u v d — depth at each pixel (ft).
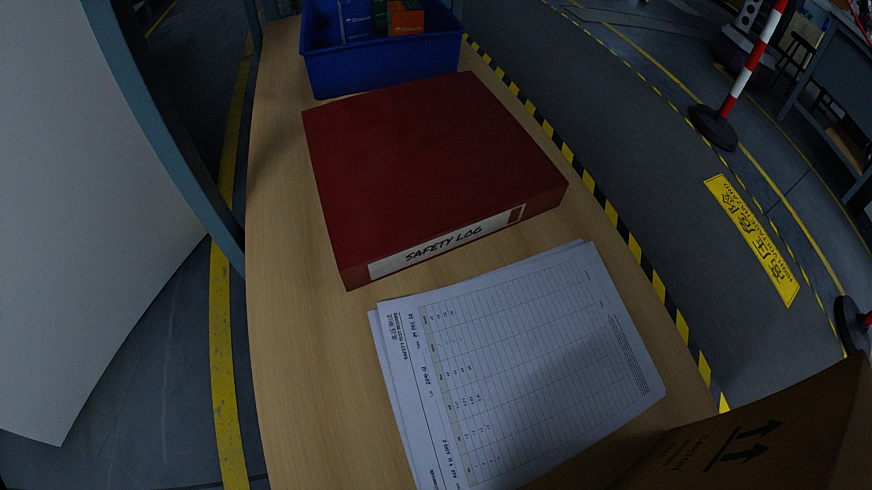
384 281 1.214
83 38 0.779
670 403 0.970
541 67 3.558
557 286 1.231
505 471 0.858
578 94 3.285
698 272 2.070
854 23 2.089
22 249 0.742
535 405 0.978
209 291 1.789
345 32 1.967
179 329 1.624
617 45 4.436
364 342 1.079
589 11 5.318
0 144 0.536
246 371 1.556
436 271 1.251
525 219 1.406
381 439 0.905
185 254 1.876
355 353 1.054
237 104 2.919
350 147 1.397
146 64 0.689
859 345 1.480
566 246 1.344
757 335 1.759
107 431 1.159
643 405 0.965
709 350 1.715
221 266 1.897
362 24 1.975
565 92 3.276
